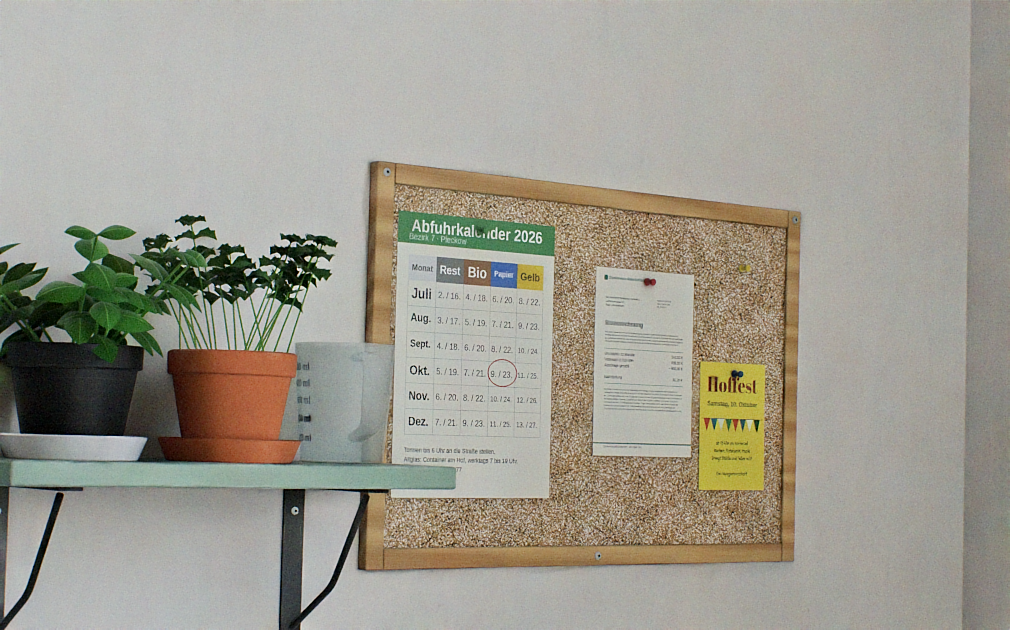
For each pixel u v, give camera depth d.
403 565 2.195
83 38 2.008
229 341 2.095
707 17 2.504
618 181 2.411
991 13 2.768
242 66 2.113
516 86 2.325
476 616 2.270
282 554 2.121
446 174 2.244
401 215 2.211
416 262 2.221
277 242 2.132
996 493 2.716
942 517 2.731
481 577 2.276
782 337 2.547
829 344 2.613
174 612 2.048
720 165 2.510
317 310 2.159
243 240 2.108
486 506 2.268
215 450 1.905
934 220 2.739
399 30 2.232
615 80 2.413
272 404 1.940
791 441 2.545
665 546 2.417
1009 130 2.733
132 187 2.035
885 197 2.683
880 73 2.685
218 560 2.080
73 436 1.806
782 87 2.577
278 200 2.134
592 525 2.357
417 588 2.224
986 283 2.748
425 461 2.219
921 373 2.715
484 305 2.274
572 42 2.376
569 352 2.344
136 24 2.043
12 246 1.834
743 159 2.533
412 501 2.209
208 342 2.080
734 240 2.503
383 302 2.189
